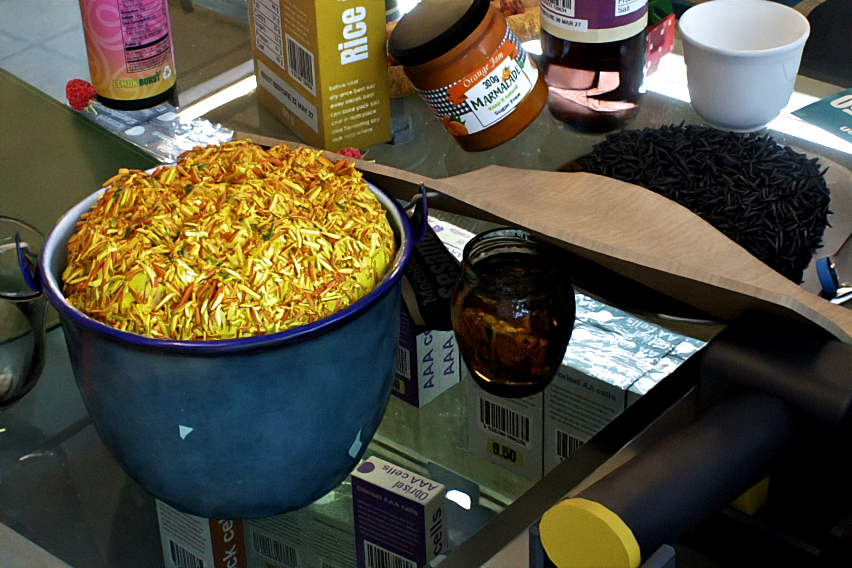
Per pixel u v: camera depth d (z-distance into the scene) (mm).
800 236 931
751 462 661
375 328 739
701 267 881
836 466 688
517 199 938
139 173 774
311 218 745
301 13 1024
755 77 1035
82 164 1057
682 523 628
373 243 737
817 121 1076
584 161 1036
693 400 845
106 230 741
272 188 756
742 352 704
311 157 791
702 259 889
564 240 729
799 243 926
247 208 741
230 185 766
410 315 906
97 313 734
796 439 685
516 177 978
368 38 1032
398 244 774
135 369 716
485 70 1012
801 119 1079
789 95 1060
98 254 731
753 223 924
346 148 1034
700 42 1034
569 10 1024
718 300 745
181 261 714
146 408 727
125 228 743
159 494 771
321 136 1051
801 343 706
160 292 716
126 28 1087
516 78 1024
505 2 1189
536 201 934
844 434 681
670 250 890
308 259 726
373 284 740
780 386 691
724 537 729
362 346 735
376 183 798
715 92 1048
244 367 707
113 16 1082
